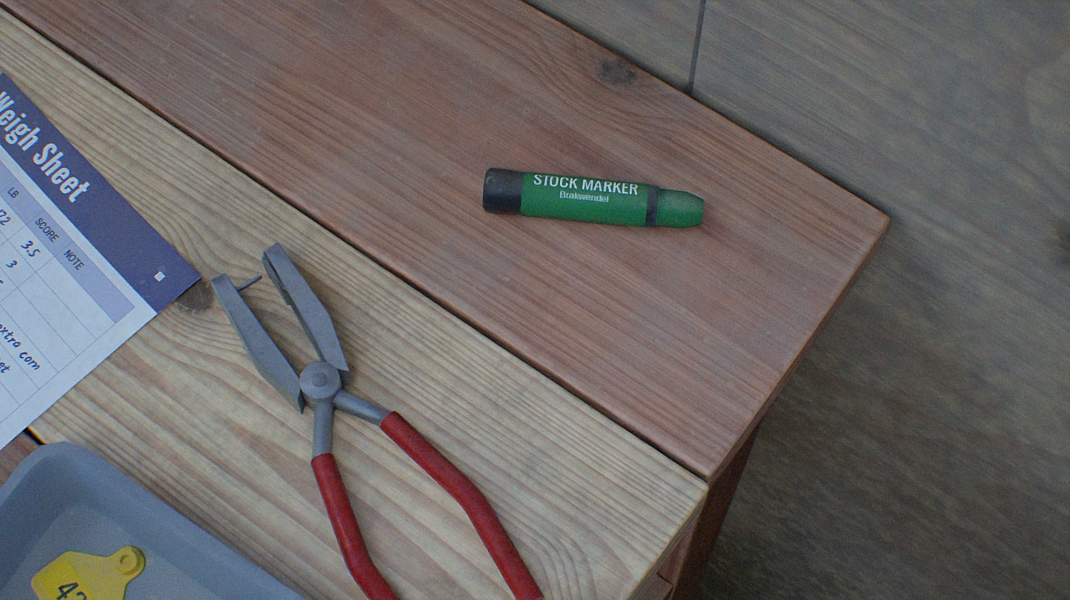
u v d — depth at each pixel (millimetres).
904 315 901
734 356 777
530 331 785
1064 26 625
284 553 725
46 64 880
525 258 807
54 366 777
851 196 825
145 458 751
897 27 704
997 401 903
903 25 700
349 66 874
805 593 1385
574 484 743
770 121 839
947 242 813
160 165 841
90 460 708
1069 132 676
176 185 834
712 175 833
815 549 1284
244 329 764
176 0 903
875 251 840
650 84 864
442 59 875
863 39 729
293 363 777
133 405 766
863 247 808
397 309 793
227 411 764
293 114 857
